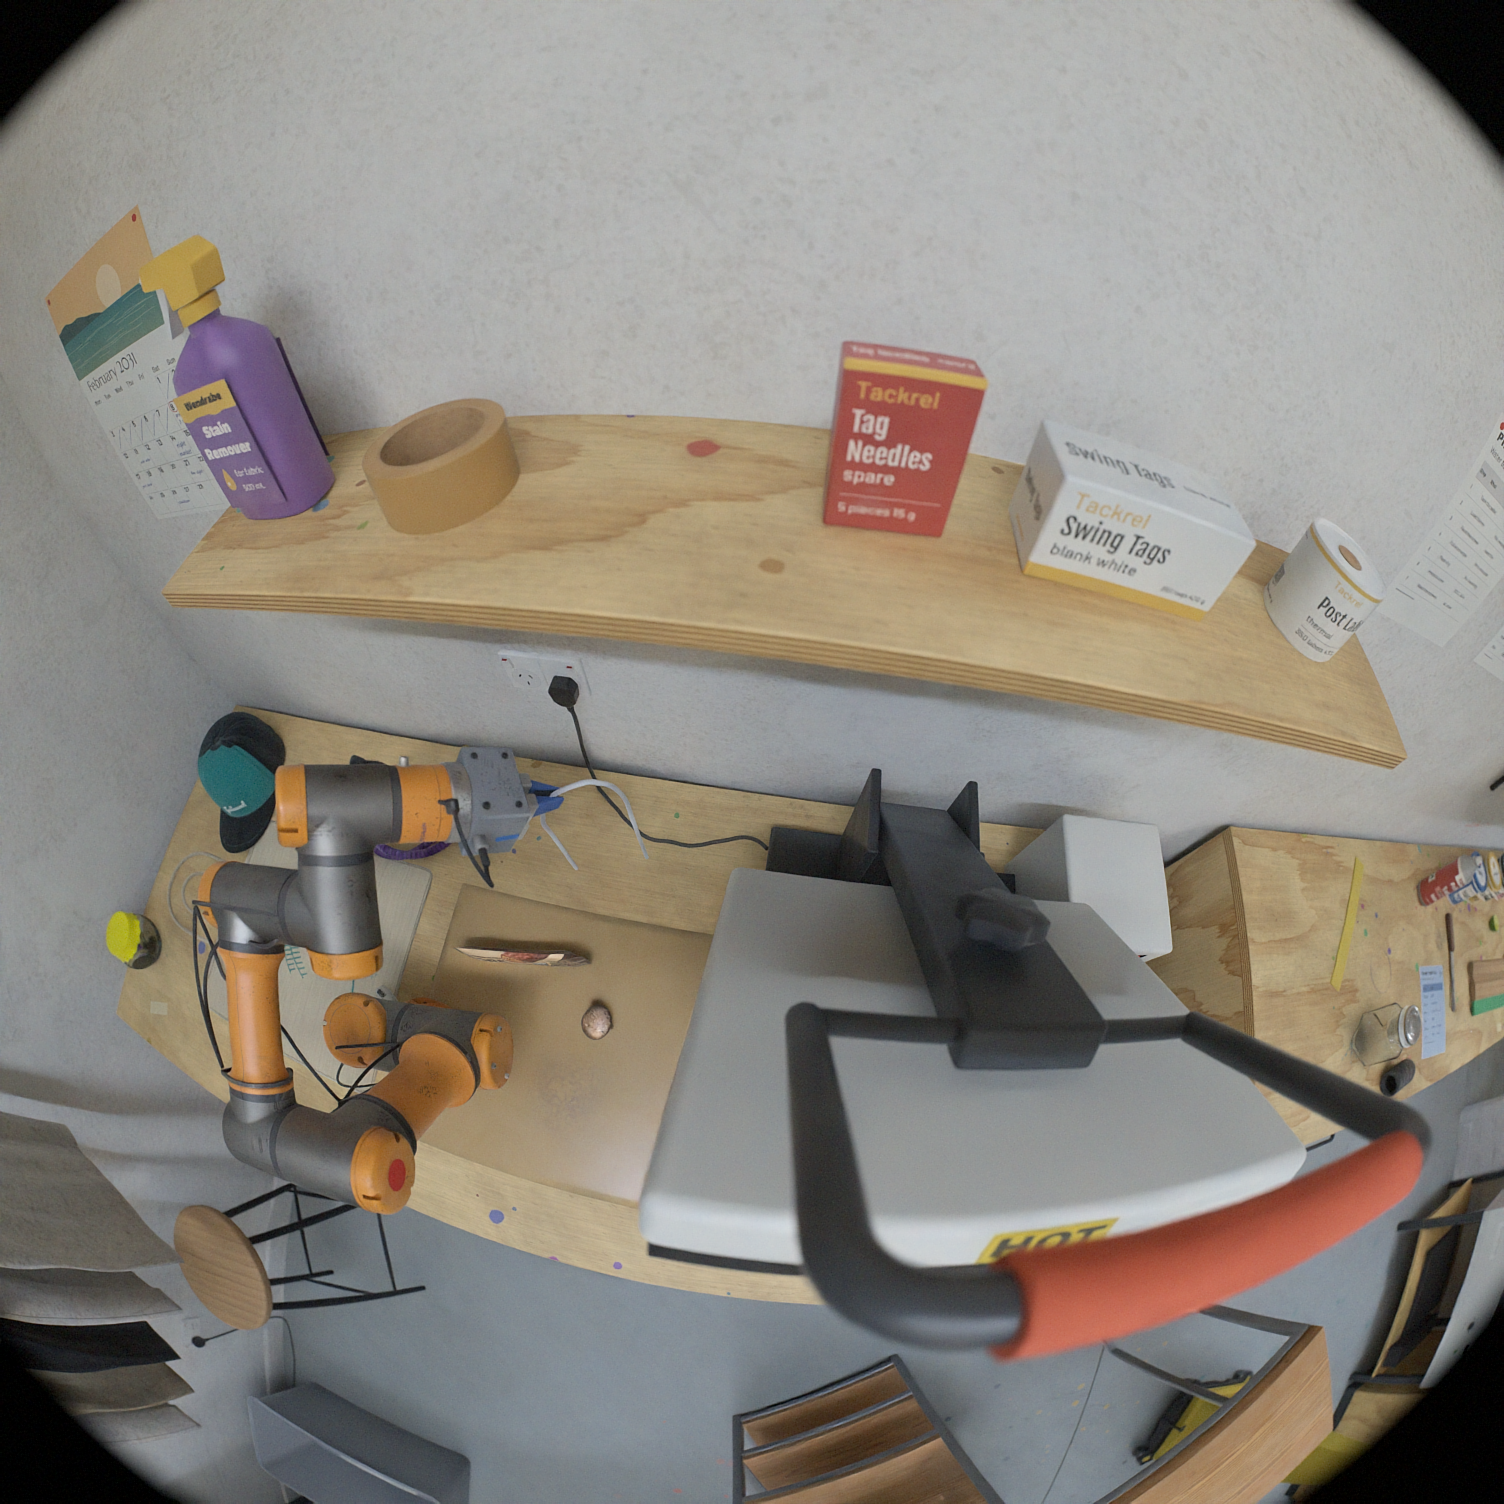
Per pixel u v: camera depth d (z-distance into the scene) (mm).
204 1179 744
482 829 435
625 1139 636
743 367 374
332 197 241
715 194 264
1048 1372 794
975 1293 82
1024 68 150
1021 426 369
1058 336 302
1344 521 320
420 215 269
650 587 311
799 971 392
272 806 861
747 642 303
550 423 415
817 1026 259
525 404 417
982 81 167
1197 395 298
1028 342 312
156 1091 691
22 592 434
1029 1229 180
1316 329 207
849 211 263
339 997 531
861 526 337
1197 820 816
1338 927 658
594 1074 682
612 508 349
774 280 313
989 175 221
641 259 308
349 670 827
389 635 727
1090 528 282
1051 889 666
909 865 481
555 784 912
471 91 190
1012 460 396
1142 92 132
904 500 317
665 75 192
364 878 370
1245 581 340
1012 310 296
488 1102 650
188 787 906
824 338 345
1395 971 586
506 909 801
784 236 285
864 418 275
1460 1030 459
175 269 175
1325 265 163
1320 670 296
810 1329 972
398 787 393
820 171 243
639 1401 824
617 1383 857
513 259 307
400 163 229
